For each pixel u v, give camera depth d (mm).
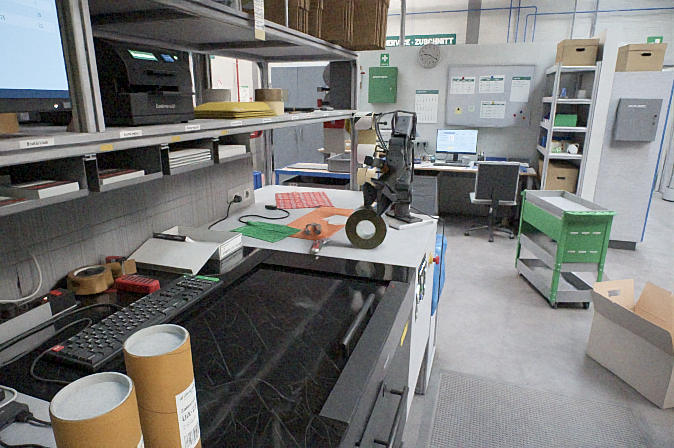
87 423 412
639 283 3690
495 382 2381
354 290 1239
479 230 5182
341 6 1828
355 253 1499
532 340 2816
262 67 2560
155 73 981
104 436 424
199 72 2239
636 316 2229
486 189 4618
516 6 7280
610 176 4382
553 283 3151
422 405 2217
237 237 1530
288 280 1306
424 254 1597
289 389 815
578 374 2465
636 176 4306
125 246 1429
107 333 942
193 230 1619
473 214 5870
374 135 2396
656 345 2184
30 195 752
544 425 2066
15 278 1090
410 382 1557
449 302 3345
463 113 5564
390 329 1023
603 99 4229
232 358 913
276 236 1673
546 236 3763
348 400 769
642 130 4126
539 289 3380
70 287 1163
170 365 527
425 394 2300
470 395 2280
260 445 667
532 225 3745
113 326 968
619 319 2382
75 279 1154
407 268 1369
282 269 1390
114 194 1365
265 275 1342
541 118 5241
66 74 709
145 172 1023
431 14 7745
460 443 1959
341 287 1258
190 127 1077
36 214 1127
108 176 900
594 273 3902
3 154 671
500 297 3430
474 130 5385
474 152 5451
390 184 1498
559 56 4467
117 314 1022
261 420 720
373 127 2349
